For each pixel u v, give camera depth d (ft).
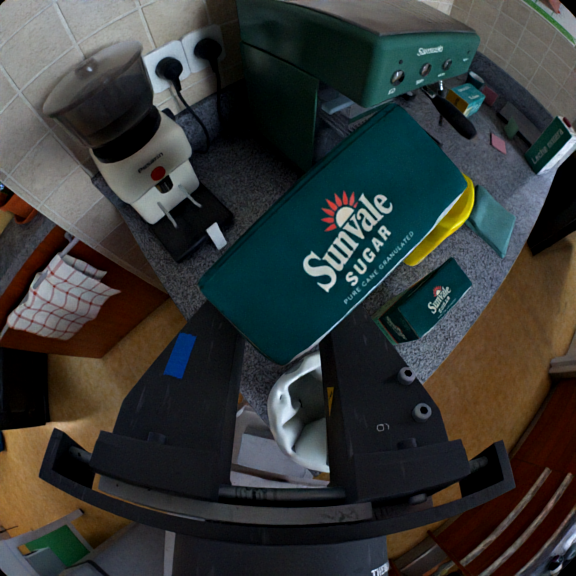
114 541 2.205
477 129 1.729
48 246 1.856
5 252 1.613
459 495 3.262
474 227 1.464
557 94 1.208
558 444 2.202
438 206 0.256
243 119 1.725
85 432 3.792
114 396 3.978
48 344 2.730
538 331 3.926
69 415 3.868
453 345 1.321
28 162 0.881
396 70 0.667
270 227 0.261
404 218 0.256
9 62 0.363
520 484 2.332
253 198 1.575
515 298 4.129
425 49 0.617
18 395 2.949
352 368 0.299
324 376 0.365
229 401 0.277
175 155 1.016
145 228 1.560
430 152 0.248
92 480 0.222
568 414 2.450
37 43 0.414
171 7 0.737
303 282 0.266
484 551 1.667
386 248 0.261
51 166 1.027
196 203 1.324
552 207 3.356
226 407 0.258
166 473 0.176
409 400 0.264
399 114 0.243
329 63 0.741
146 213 1.346
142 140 0.884
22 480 3.314
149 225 1.493
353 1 0.622
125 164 0.897
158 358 0.296
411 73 0.722
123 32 0.713
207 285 0.270
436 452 0.194
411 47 0.583
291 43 0.778
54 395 3.963
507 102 1.803
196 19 0.888
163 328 4.254
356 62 0.654
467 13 1.359
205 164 1.659
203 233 1.459
